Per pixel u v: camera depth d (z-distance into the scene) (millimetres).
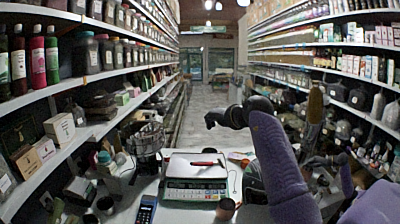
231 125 367
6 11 106
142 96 1482
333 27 1112
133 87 1549
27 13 195
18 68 233
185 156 957
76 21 455
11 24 179
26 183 239
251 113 297
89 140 677
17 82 239
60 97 690
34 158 305
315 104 729
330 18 1053
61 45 637
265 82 3742
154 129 789
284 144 230
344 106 1066
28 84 437
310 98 748
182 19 5651
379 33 462
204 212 671
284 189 184
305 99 2132
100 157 849
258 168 631
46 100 575
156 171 882
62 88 439
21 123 320
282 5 1944
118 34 923
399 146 389
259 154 250
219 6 3106
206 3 3821
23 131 328
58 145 443
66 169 701
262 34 3007
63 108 720
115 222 567
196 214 660
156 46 2051
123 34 952
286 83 2262
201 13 4849
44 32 418
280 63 2406
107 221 561
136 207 679
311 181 769
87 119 850
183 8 4274
